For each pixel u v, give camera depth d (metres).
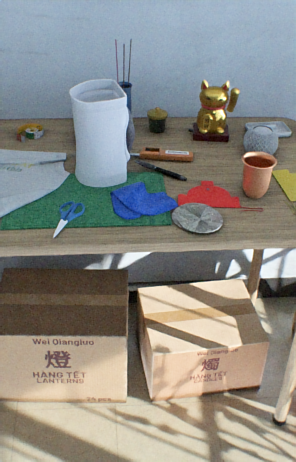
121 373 1.772
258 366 1.852
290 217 1.368
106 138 1.365
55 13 1.581
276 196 1.438
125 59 1.675
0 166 1.504
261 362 1.843
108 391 1.820
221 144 1.645
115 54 1.664
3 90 1.696
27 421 1.790
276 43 1.686
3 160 1.524
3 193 1.399
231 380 1.869
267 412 1.847
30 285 1.838
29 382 1.788
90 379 1.785
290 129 1.738
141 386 1.915
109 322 1.722
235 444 1.750
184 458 1.707
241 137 1.684
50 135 1.653
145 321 1.842
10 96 1.709
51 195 1.400
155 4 1.591
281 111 1.816
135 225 1.317
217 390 1.886
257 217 1.363
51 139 1.634
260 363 1.845
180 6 1.600
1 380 1.781
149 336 1.792
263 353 1.818
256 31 1.660
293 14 1.639
